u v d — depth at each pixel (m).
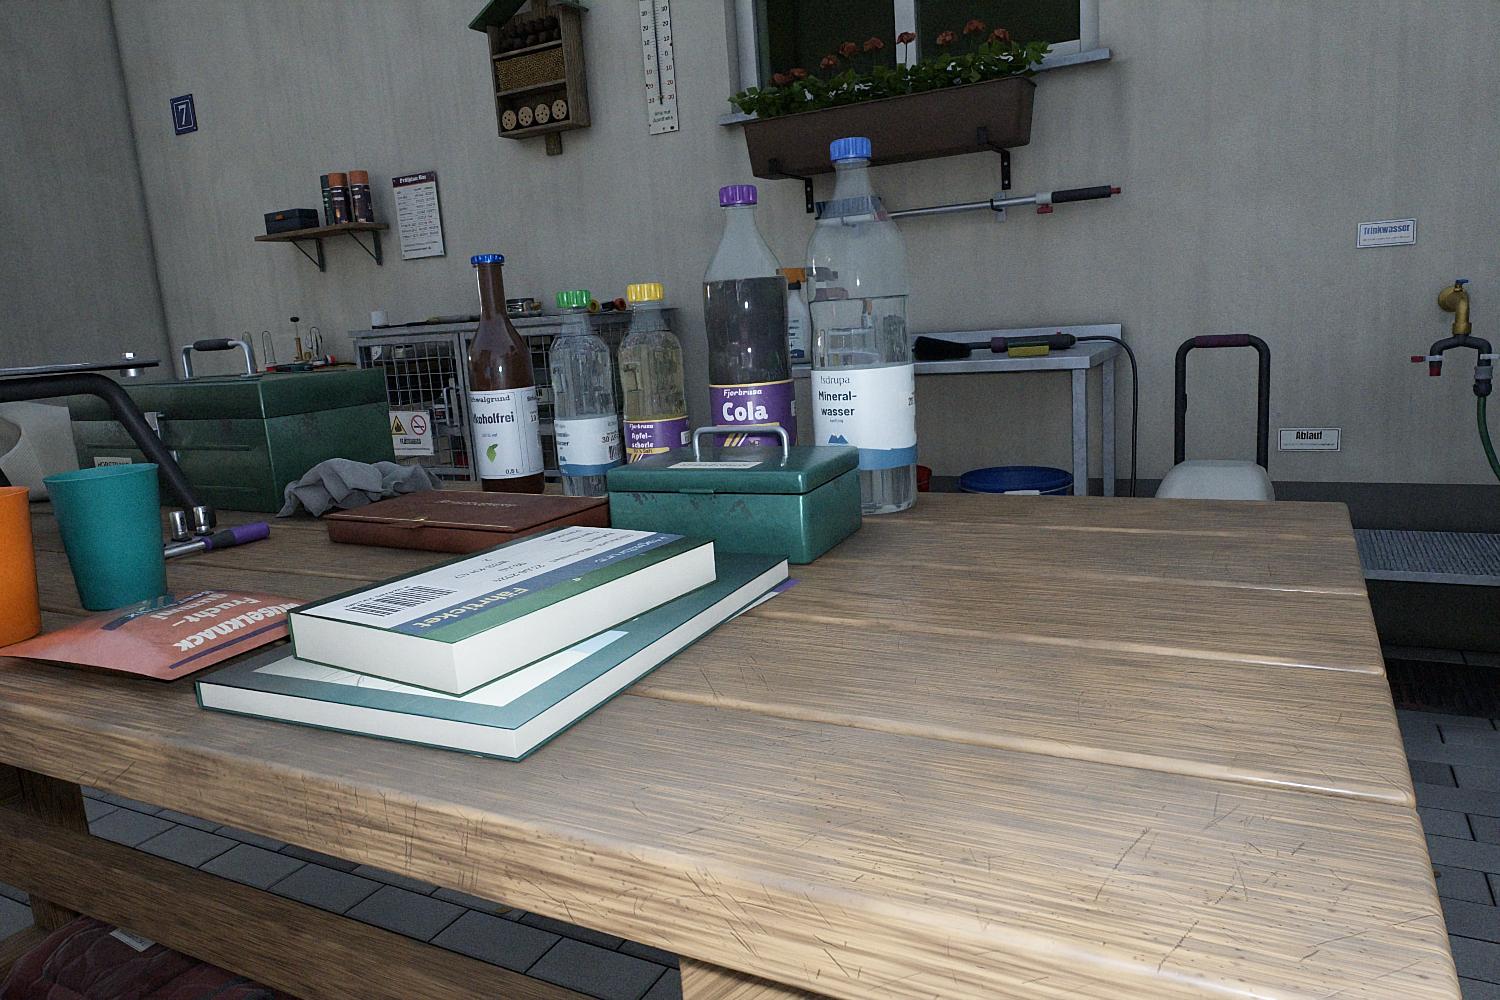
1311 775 0.377
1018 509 0.862
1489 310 2.349
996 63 2.564
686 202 3.279
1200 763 0.393
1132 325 2.718
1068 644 0.539
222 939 1.073
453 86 3.630
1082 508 0.848
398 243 3.900
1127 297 2.710
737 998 0.390
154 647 0.577
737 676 0.520
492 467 1.071
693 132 3.219
